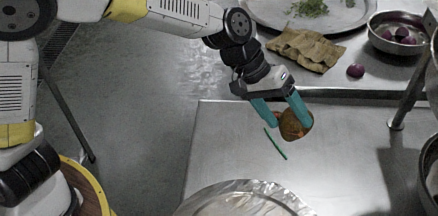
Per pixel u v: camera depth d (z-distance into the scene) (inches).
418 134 39.36
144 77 99.09
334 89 43.00
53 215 28.89
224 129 40.99
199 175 36.70
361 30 51.21
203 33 23.31
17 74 19.42
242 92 25.14
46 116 89.84
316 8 55.27
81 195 32.83
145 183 74.74
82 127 86.70
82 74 101.10
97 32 116.07
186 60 103.76
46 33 116.85
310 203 33.98
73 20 18.64
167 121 86.99
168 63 103.10
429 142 33.15
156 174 76.22
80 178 35.21
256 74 26.53
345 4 56.30
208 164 37.63
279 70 26.45
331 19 53.42
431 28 29.93
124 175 76.36
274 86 26.46
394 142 38.71
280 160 37.63
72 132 85.67
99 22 120.35
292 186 35.36
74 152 81.33
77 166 36.30
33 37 17.99
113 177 76.11
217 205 27.77
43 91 96.61
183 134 83.85
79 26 119.07
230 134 40.42
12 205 25.61
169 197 72.17
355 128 40.32
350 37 50.12
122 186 74.44
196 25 22.48
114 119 88.17
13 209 26.84
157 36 113.08
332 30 49.93
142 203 71.46
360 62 46.15
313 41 47.32
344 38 50.00
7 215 26.72
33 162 26.02
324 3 55.16
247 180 28.94
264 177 36.23
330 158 37.55
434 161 35.57
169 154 79.86
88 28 117.98
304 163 37.24
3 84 19.51
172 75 99.22
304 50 46.10
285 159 37.69
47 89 97.13
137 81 98.00
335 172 36.31
